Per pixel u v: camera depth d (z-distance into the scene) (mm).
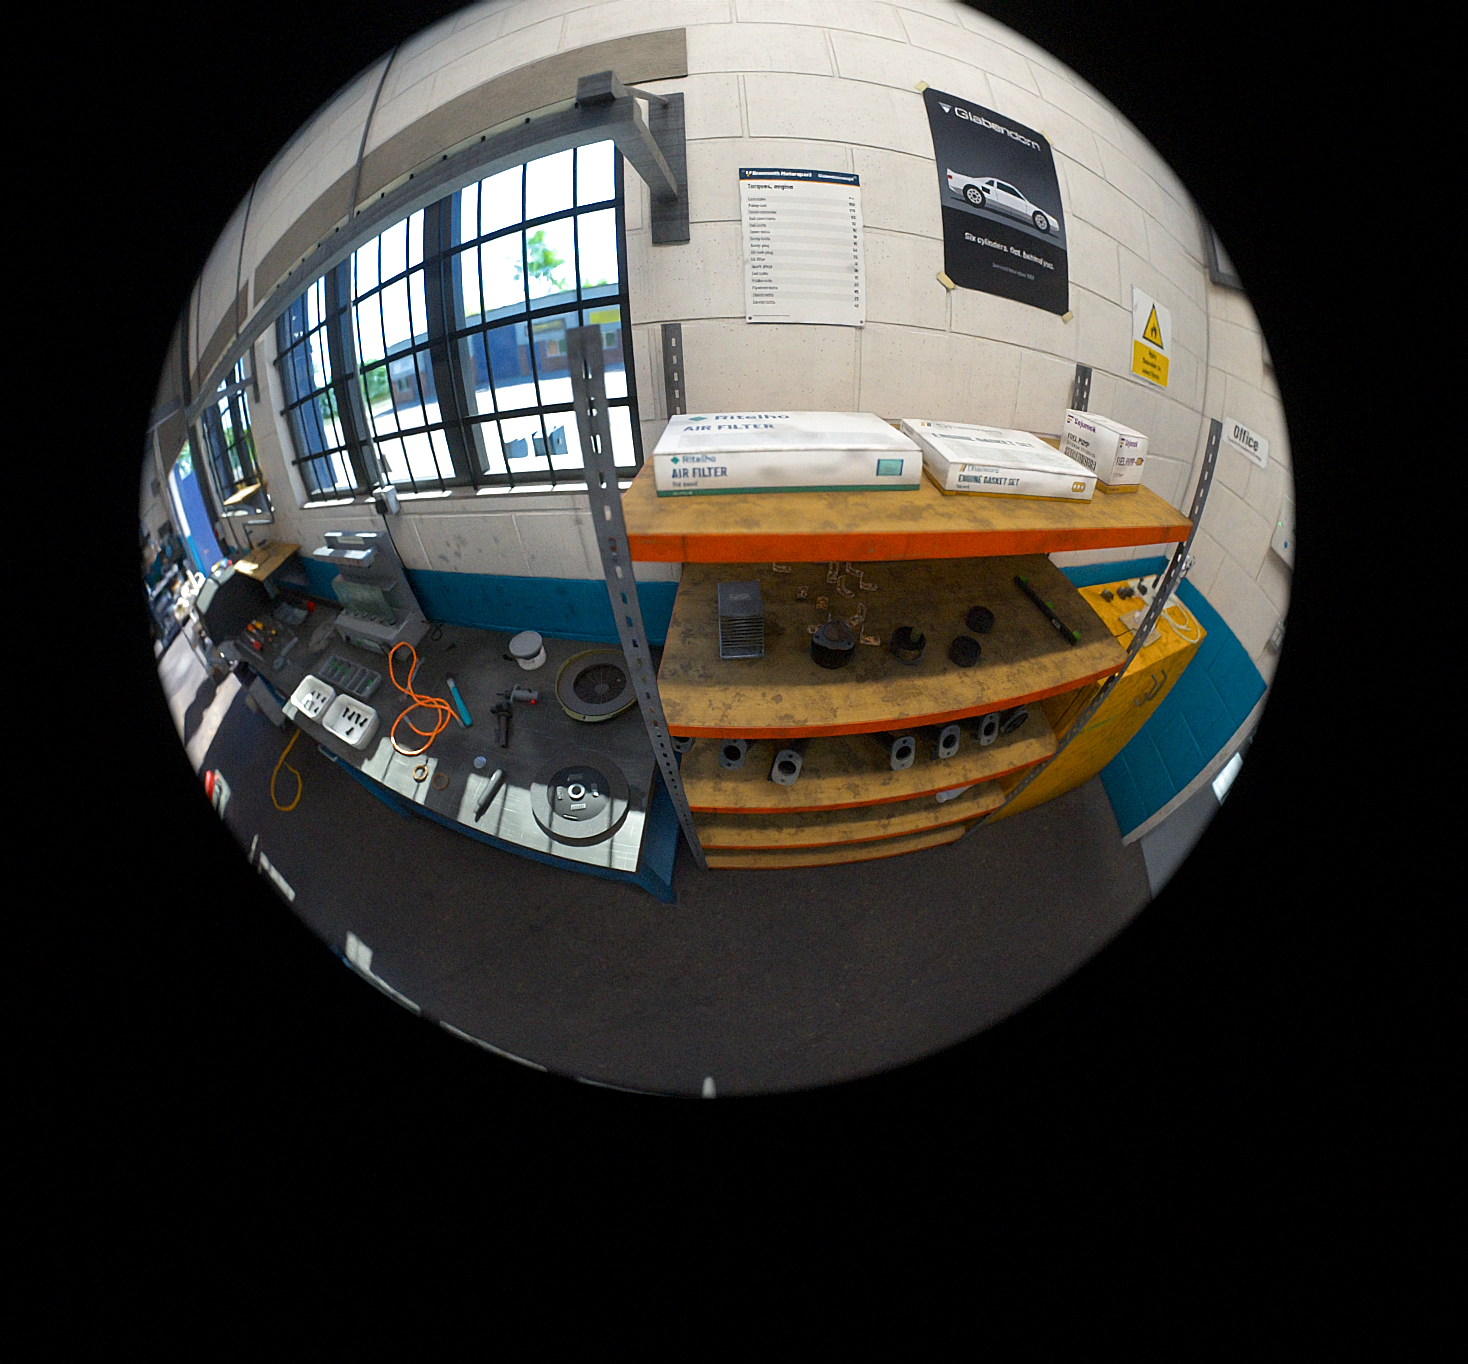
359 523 1114
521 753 823
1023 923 581
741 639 729
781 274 720
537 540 1078
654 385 862
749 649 736
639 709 977
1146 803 615
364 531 1031
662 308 775
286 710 699
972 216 586
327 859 670
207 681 1097
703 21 351
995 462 458
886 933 801
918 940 726
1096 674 531
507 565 1132
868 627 774
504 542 1091
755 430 552
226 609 929
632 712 968
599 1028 430
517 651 1059
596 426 370
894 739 739
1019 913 640
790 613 833
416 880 852
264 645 988
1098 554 977
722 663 717
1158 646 659
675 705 633
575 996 564
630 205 658
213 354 663
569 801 701
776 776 699
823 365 812
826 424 578
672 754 642
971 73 326
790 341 793
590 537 1060
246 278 527
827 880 1085
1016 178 494
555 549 1088
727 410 878
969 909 775
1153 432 735
